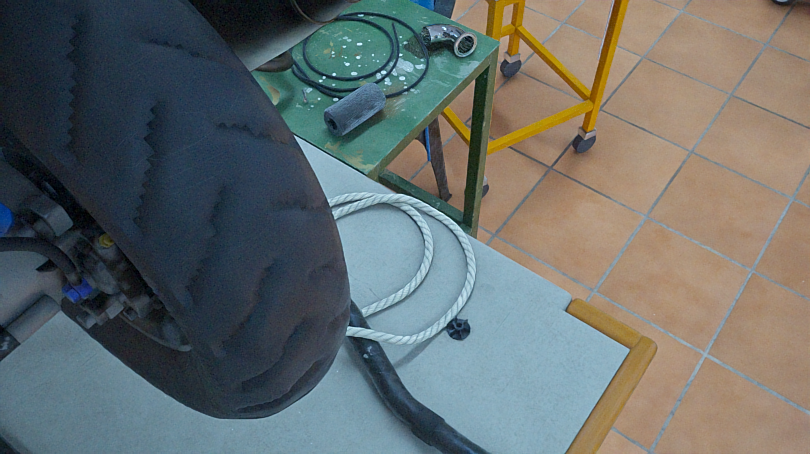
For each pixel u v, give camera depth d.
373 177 1.290
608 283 1.954
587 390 0.958
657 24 2.589
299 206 0.462
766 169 2.188
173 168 0.402
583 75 2.435
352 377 0.970
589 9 2.641
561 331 1.010
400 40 1.466
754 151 2.230
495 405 0.947
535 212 2.097
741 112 2.329
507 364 0.980
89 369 0.979
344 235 1.108
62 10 0.388
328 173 1.181
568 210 2.100
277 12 0.476
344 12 1.519
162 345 0.662
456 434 0.884
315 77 1.403
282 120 0.470
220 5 0.499
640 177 2.172
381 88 1.384
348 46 1.456
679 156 2.220
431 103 1.359
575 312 1.027
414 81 1.395
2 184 0.523
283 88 1.386
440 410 0.943
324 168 1.187
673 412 1.742
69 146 0.395
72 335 1.010
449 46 1.454
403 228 1.115
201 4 0.511
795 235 2.044
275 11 0.477
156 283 0.434
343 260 0.552
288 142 0.476
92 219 0.508
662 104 2.352
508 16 2.620
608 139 2.264
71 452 0.913
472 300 1.039
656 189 2.145
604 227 2.064
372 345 0.948
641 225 2.069
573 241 2.036
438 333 1.008
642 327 1.875
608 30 1.886
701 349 1.838
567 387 0.961
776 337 1.856
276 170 0.441
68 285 0.523
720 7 2.644
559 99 2.369
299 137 1.321
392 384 0.920
